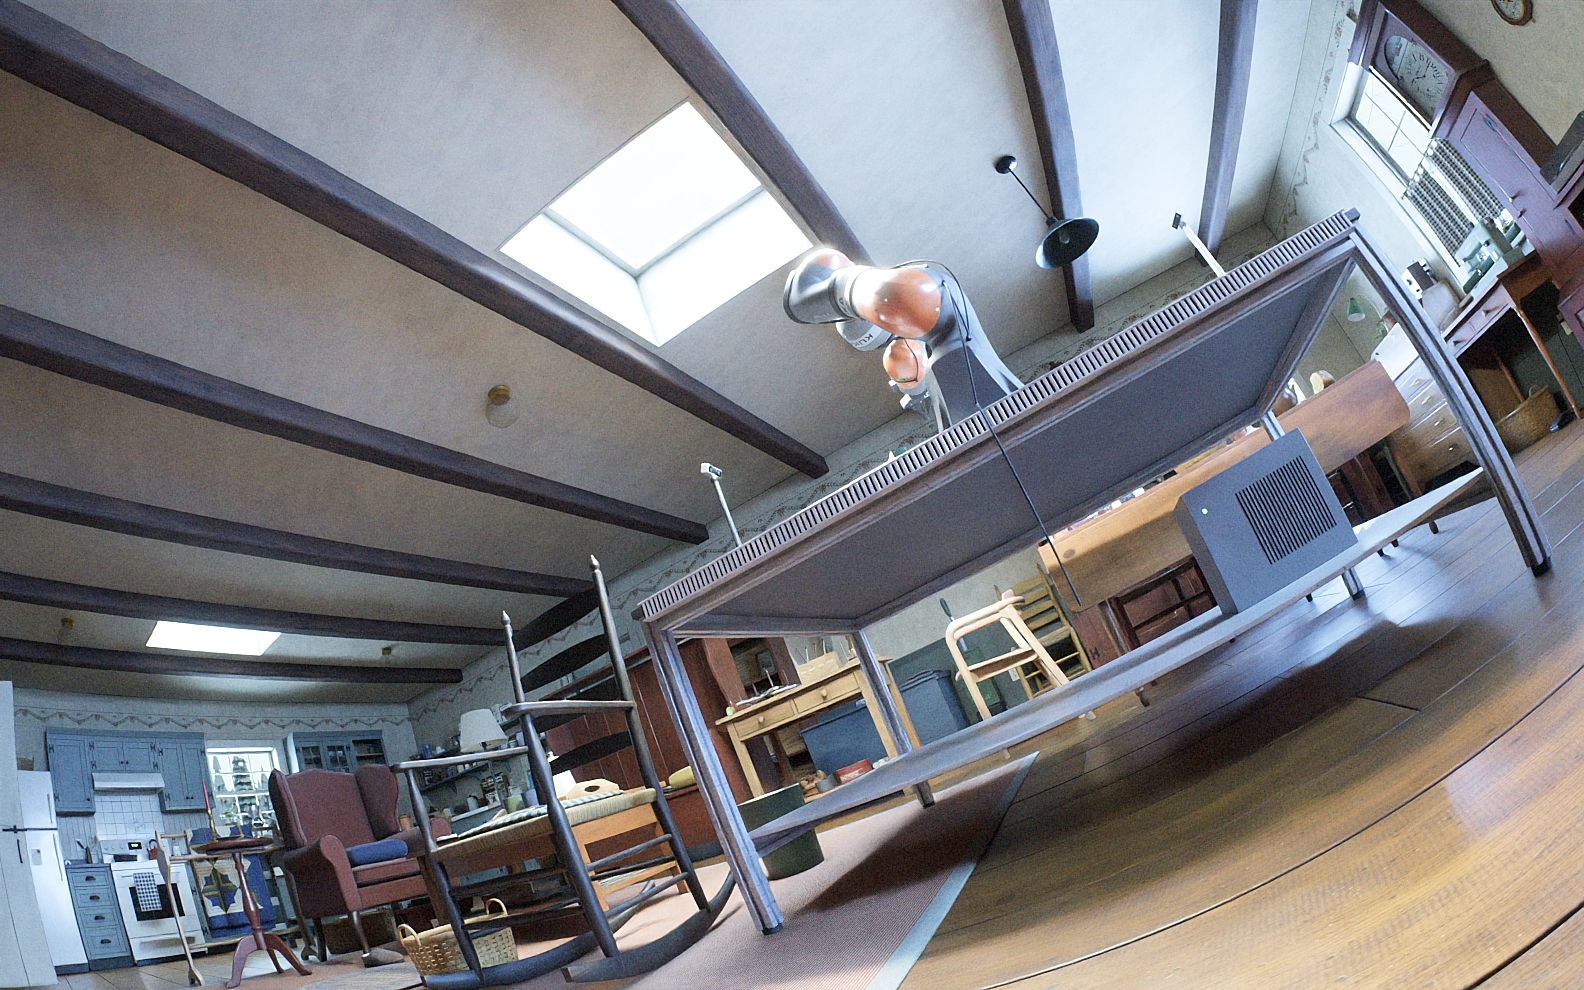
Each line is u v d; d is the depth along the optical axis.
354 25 1.379
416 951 1.381
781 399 4.669
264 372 2.403
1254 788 0.866
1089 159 3.343
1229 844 0.720
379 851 2.672
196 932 3.360
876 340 1.920
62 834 2.890
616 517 5.014
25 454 1.751
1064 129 2.866
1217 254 4.627
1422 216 2.644
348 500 3.564
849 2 2.048
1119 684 1.248
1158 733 1.729
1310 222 3.886
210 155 1.352
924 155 2.972
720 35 2.024
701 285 3.568
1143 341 1.133
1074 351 5.126
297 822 2.551
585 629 6.573
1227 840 0.737
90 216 1.267
